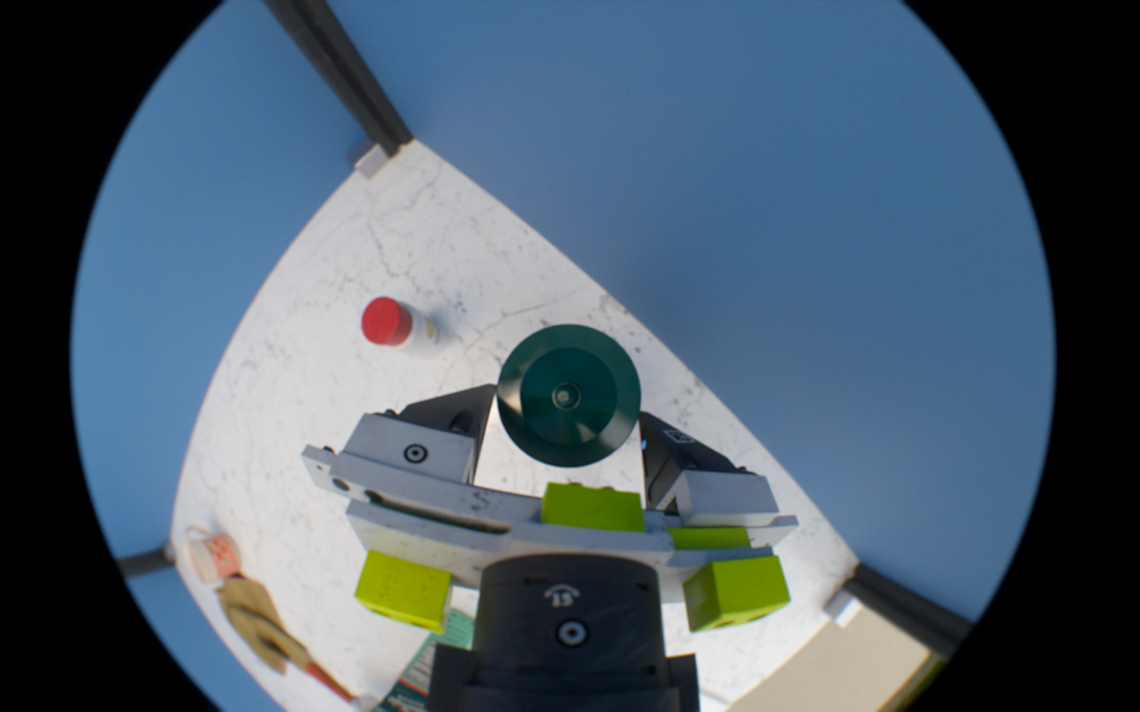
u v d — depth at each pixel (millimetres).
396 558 94
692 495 115
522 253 339
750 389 229
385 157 356
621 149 130
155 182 117
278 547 316
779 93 56
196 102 107
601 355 168
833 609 253
